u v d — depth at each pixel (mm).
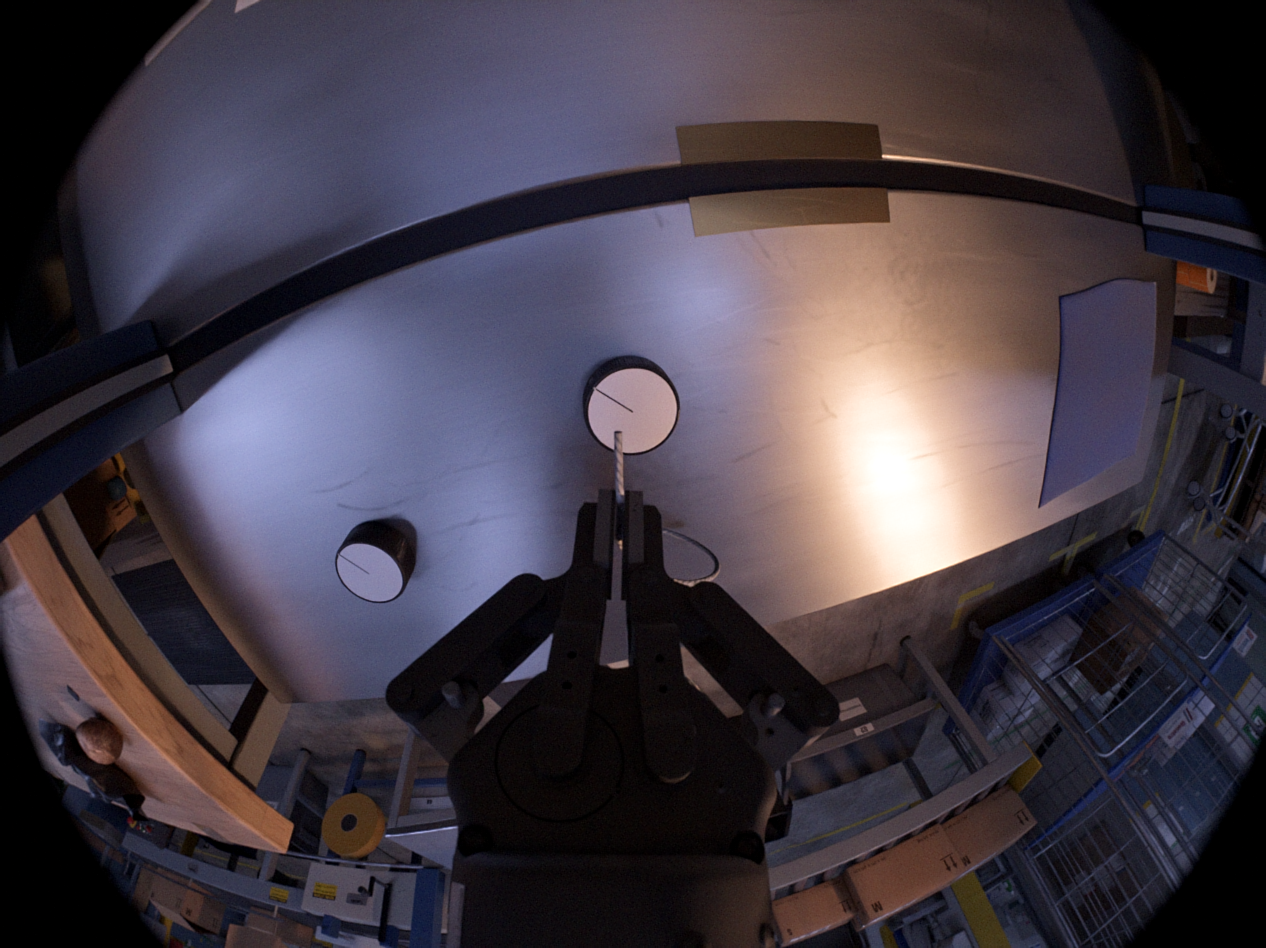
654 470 276
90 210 123
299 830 1357
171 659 1227
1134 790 1886
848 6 156
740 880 69
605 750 104
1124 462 348
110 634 202
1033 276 244
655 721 104
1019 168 206
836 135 196
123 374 152
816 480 295
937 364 268
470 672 120
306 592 282
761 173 209
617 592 315
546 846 84
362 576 257
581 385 247
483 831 87
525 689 116
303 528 260
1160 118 167
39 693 158
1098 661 1544
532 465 264
